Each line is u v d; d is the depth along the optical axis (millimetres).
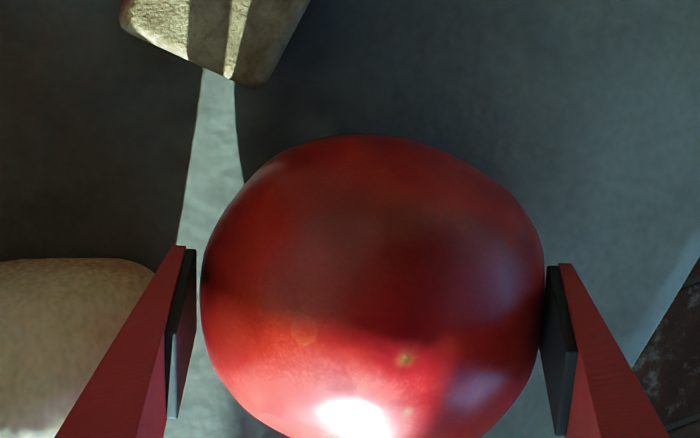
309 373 252
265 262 255
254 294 256
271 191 262
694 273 1323
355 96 293
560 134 300
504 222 263
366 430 258
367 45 290
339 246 251
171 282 263
